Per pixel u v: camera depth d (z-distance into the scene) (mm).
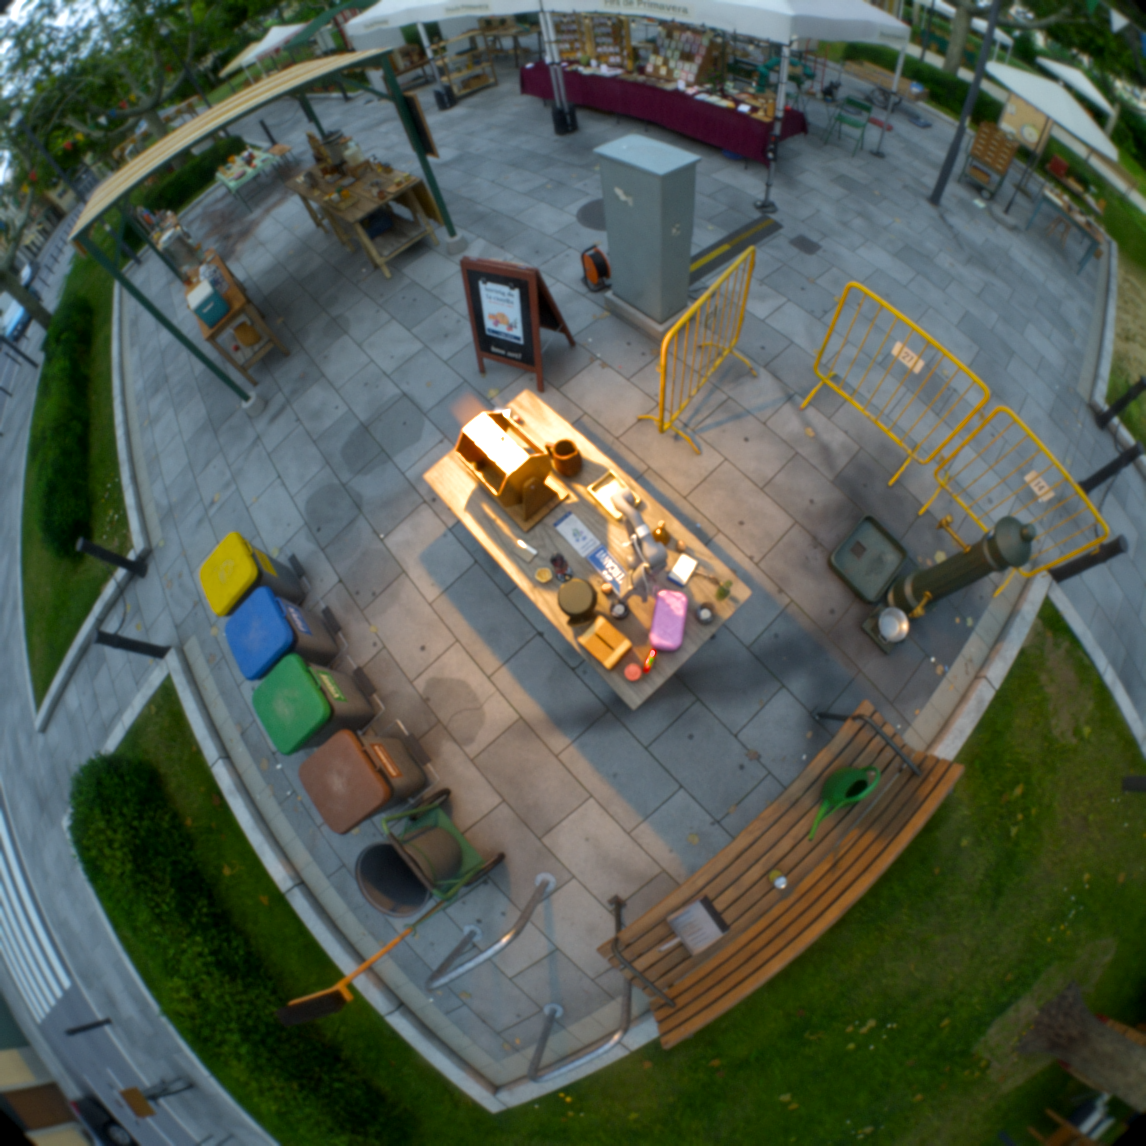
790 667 2561
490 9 3137
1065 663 2118
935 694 2364
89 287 6670
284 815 2636
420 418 3389
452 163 4698
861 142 4193
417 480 3228
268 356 3954
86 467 3939
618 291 3296
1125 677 2028
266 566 2722
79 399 4207
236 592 2447
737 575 2759
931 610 2301
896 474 2727
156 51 3100
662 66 3654
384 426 3418
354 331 3828
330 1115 1329
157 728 2782
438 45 4442
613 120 4668
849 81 5130
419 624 2919
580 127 4668
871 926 1904
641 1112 1637
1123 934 1161
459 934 2309
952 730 2179
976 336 3060
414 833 2106
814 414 3006
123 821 2030
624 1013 1597
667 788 2459
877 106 4689
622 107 4183
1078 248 3375
